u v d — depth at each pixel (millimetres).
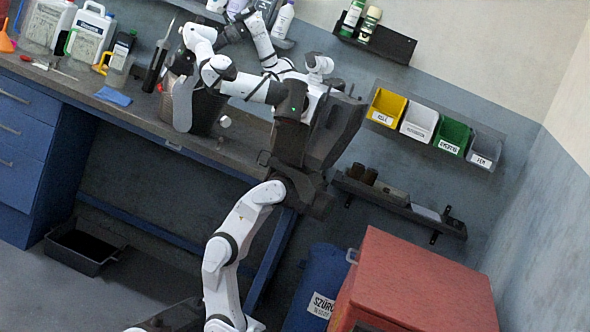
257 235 4175
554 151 3344
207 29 2976
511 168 3885
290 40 3873
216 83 2782
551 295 2547
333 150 2951
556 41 3715
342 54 3903
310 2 3873
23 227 3721
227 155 3390
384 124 3697
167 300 3894
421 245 4044
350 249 2731
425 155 3943
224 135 3676
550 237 2860
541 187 3318
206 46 2882
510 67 3781
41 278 3580
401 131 3690
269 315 4182
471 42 3787
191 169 4156
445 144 3668
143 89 3867
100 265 3759
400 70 3873
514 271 3175
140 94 3789
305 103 2876
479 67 3806
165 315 3349
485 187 3927
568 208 2781
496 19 3743
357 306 2309
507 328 2902
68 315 3380
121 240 4129
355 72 3912
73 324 3329
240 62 3994
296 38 3923
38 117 3529
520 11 3715
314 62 2937
